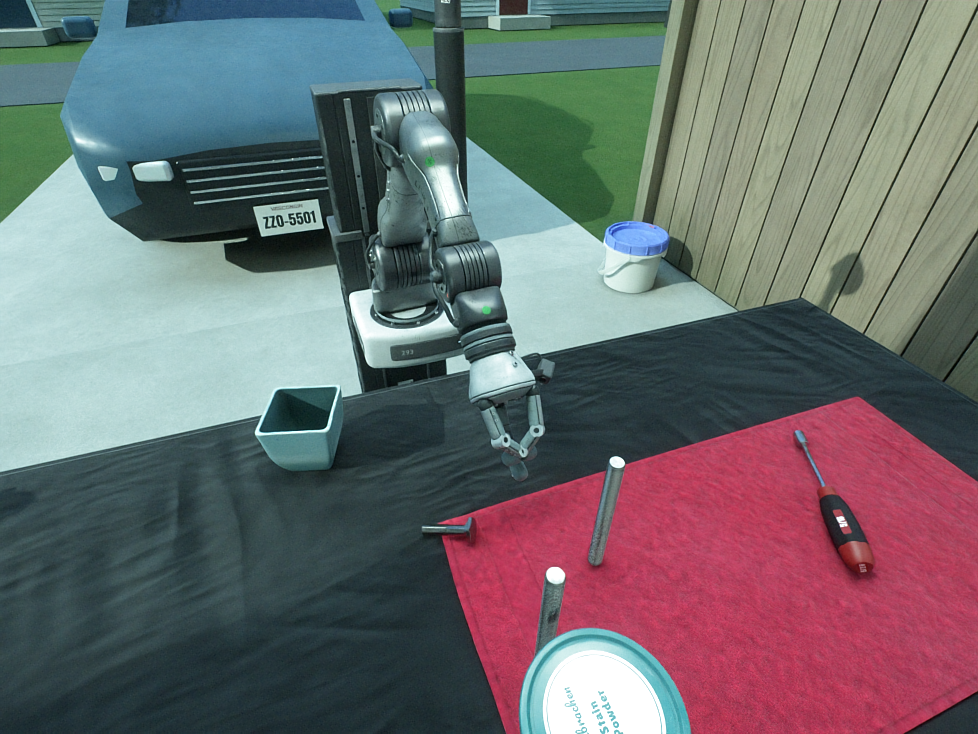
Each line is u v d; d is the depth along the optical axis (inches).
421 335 36.66
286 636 19.59
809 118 72.74
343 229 38.31
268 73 98.28
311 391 26.22
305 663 18.82
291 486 25.35
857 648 18.98
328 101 33.18
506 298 99.70
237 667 18.72
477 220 131.80
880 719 17.17
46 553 22.47
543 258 113.97
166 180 89.20
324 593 20.95
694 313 94.92
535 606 20.31
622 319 93.41
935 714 17.28
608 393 30.84
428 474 25.91
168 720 17.40
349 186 36.70
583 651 14.23
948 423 28.63
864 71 64.63
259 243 121.20
